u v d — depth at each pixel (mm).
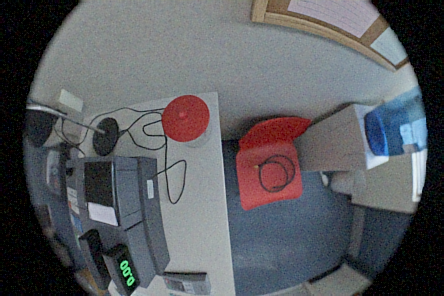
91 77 233
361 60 228
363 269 619
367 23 104
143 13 137
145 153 400
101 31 131
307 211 1247
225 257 342
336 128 600
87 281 430
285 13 155
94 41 143
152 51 233
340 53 232
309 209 1251
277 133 774
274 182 874
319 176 1322
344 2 89
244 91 461
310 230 1201
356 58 229
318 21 154
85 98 305
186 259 337
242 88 441
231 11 167
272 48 260
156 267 244
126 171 247
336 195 1276
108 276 148
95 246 160
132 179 266
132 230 219
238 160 878
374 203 802
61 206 1112
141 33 178
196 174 392
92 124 417
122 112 427
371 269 524
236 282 1071
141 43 202
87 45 141
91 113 412
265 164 881
